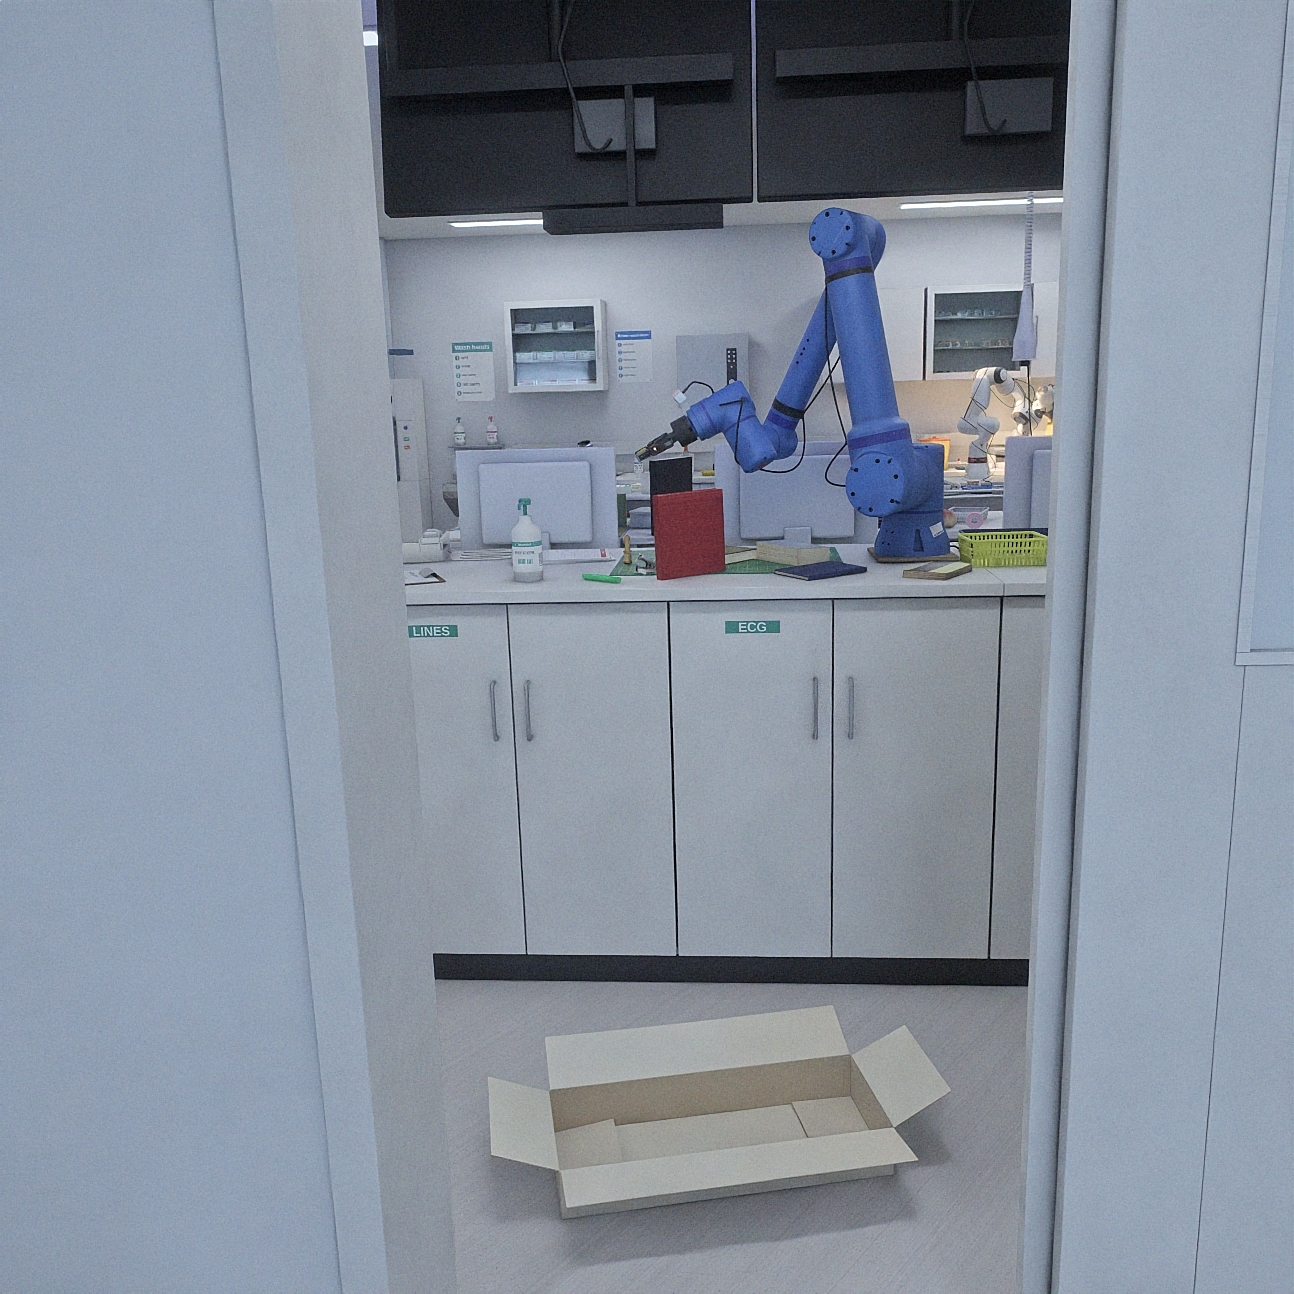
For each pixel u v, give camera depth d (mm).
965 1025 2813
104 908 1373
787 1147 2214
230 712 1308
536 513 3566
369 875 1380
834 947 2960
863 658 2794
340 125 1311
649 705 2859
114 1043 1412
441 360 8586
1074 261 1301
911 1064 2402
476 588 2852
